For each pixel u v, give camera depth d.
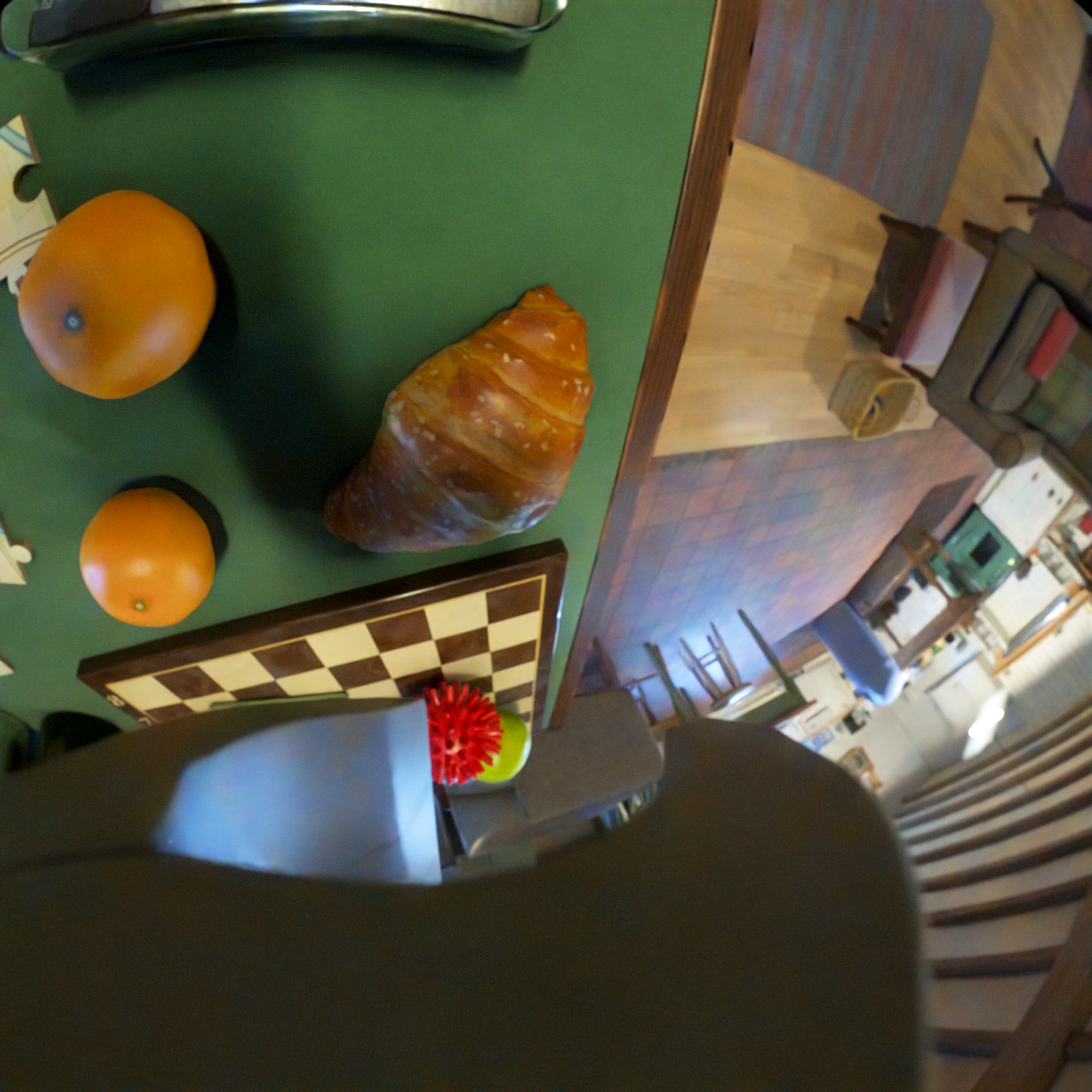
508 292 0.153
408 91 0.087
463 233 0.130
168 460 0.143
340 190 0.104
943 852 2.407
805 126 0.634
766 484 1.678
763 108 0.594
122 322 0.070
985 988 0.834
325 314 0.133
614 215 0.141
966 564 3.834
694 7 0.079
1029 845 1.552
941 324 0.908
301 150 0.090
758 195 0.767
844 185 0.769
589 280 0.160
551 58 0.090
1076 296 0.648
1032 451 1.071
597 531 0.285
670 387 0.216
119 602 0.122
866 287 1.060
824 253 0.931
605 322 0.177
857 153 0.697
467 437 0.146
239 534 0.184
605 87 0.101
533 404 0.146
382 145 0.098
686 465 1.403
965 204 0.858
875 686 3.234
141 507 0.126
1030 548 3.029
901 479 2.252
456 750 0.287
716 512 1.688
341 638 0.247
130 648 0.197
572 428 0.162
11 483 0.107
